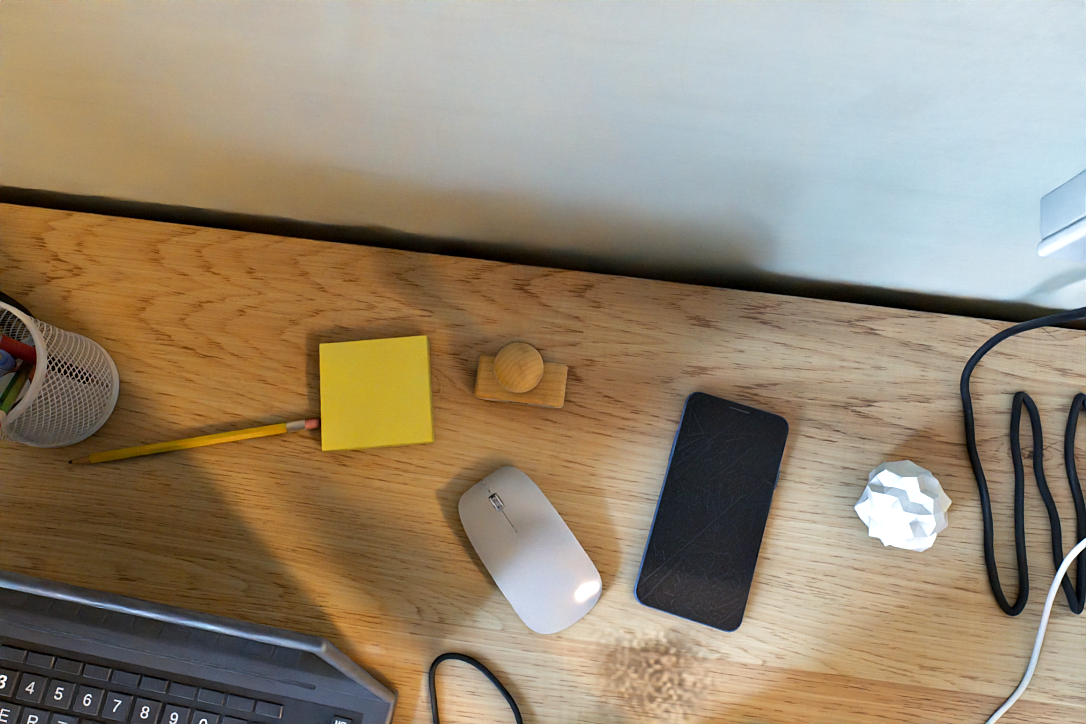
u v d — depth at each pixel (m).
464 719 0.483
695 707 0.485
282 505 0.511
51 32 0.359
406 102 0.382
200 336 0.536
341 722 0.467
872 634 0.494
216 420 0.523
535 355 0.460
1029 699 0.486
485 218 0.524
